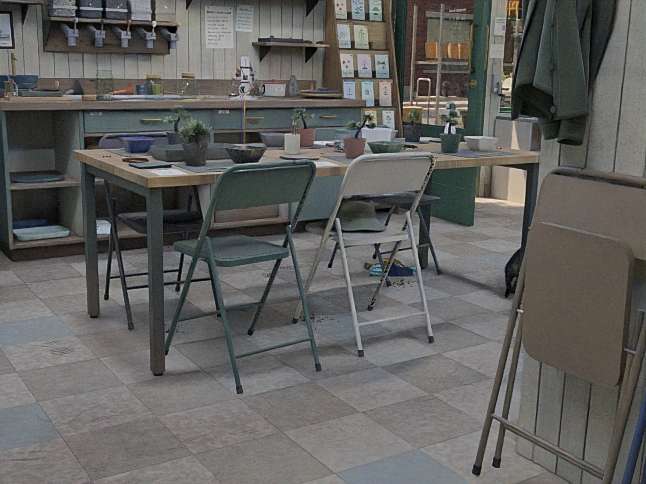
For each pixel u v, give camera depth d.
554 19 1.965
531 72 2.047
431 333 3.425
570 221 2.150
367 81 6.042
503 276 4.542
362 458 2.422
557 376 2.310
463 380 3.038
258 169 2.822
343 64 5.952
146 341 3.366
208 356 3.215
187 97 5.088
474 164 3.591
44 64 4.999
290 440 2.525
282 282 4.306
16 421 2.607
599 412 2.195
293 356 3.239
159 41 5.337
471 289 4.265
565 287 2.102
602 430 2.193
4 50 4.860
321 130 5.416
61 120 4.876
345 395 2.875
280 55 5.867
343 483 2.276
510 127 6.954
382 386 2.962
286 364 3.153
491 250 5.168
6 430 2.543
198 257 3.004
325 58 6.018
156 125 4.810
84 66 5.132
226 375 3.027
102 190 5.301
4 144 4.372
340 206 3.467
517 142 6.903
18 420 2.614
